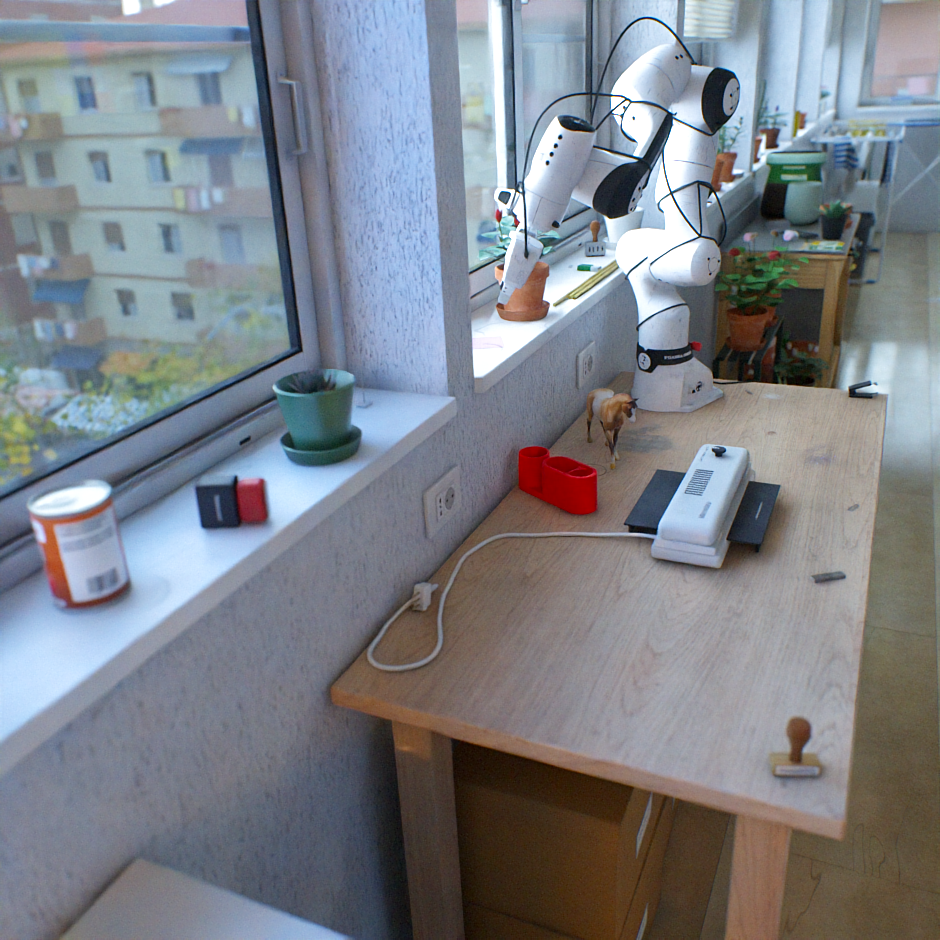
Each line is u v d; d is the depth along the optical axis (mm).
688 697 1135
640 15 2491
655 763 1032
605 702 1135
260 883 1121
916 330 5112
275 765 1118
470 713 1128
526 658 1227
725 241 3434
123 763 875
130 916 829
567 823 1297
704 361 3512
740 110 3849
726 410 2044
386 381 1477
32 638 859
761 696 1130
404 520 1354
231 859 1058
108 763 857
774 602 1322
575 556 1474
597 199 1585
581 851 1313
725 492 1501
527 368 1748
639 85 1671
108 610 898
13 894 773
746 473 1636
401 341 1436
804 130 5845
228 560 980
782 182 3941
